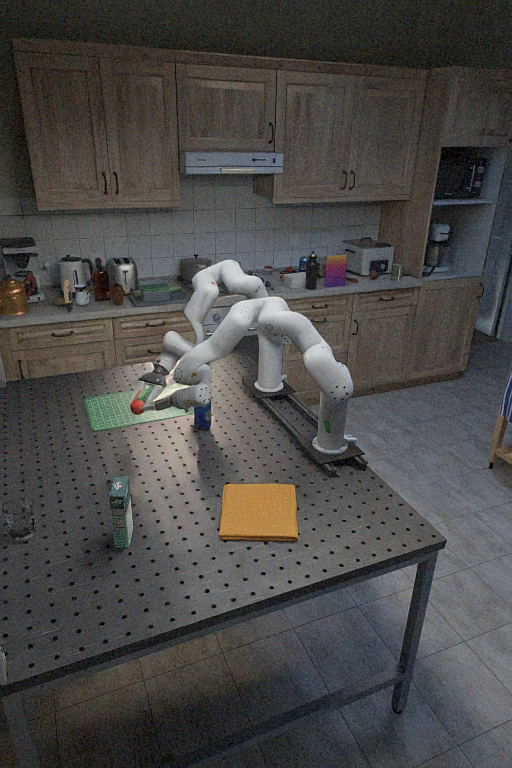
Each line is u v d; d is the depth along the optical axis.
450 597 2.320
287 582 1.359
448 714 1.853
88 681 1.936
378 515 1.607
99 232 3.363
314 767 1.690
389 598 2.307
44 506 1.616
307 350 1.691
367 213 4.046
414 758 1.721
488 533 2.700
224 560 1.425
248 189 3.618
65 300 2.912
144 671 1.975
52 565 1.398
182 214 3.516
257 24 3.238
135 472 1.785
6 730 1.777
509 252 5.023
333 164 3.430
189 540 1.492
